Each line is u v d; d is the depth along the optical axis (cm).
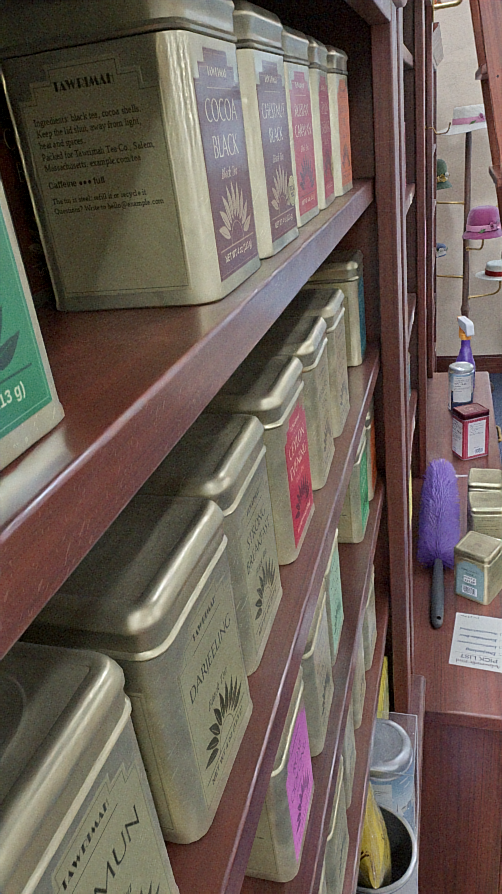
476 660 109.7
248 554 29.5
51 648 18.4
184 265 23.5
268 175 30.4
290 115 36.6
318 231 37.5
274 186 31.4
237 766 26.4
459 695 103.7
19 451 13.5
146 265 23.9
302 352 41.1
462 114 359.0
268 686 30.0
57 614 20.2
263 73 29.4
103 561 22.1
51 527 12.3
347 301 64.4
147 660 20.2
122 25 20.6
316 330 43.8
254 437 30.3
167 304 24.3
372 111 60.5
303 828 39.4
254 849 36.8
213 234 23.6
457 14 371.6
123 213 23.3
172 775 22.2
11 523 11.3
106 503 14.2
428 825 115.3
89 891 16.4
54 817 14.9
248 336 24.3
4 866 13.3
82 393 16.8
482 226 362.5
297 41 37.3
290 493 36.9
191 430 31.2
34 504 11.8
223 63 24.3
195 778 22.9
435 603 120.0
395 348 69.6
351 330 65.6
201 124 22.3
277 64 31.6
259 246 30.8
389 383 71.4
